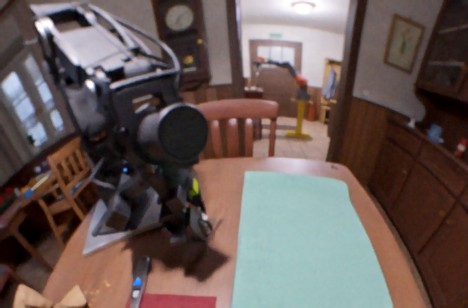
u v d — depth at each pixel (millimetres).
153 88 112
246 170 477
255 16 972
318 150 2252
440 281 905
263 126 2915
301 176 411
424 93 553
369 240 331
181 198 227
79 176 856
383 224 363
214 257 327
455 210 668
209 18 404
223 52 704
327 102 2908
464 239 651
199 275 311
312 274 295
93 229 365
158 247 348
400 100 782
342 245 322
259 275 296
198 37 511
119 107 105
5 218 722
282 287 285
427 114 713
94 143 230
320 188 402
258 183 409
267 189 405
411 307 267
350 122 1180
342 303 270
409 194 1072
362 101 947
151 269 324
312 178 409
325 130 2949
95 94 92
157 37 489
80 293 301
